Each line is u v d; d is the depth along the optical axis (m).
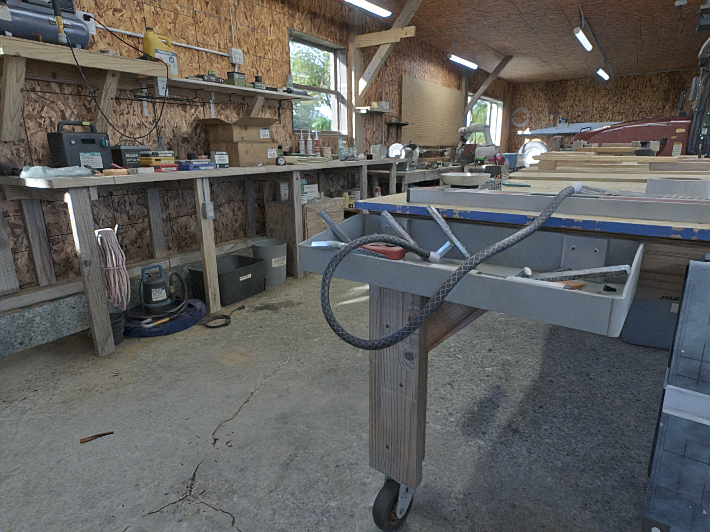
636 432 1.691
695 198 0.807
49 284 2.589
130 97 2.875
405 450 1.157
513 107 11.043
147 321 2.615
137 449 1.624
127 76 2.802
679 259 0.709
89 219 2.201
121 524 1.303
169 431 1.724
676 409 0.602
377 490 1.416
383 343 0.684
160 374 2.159
